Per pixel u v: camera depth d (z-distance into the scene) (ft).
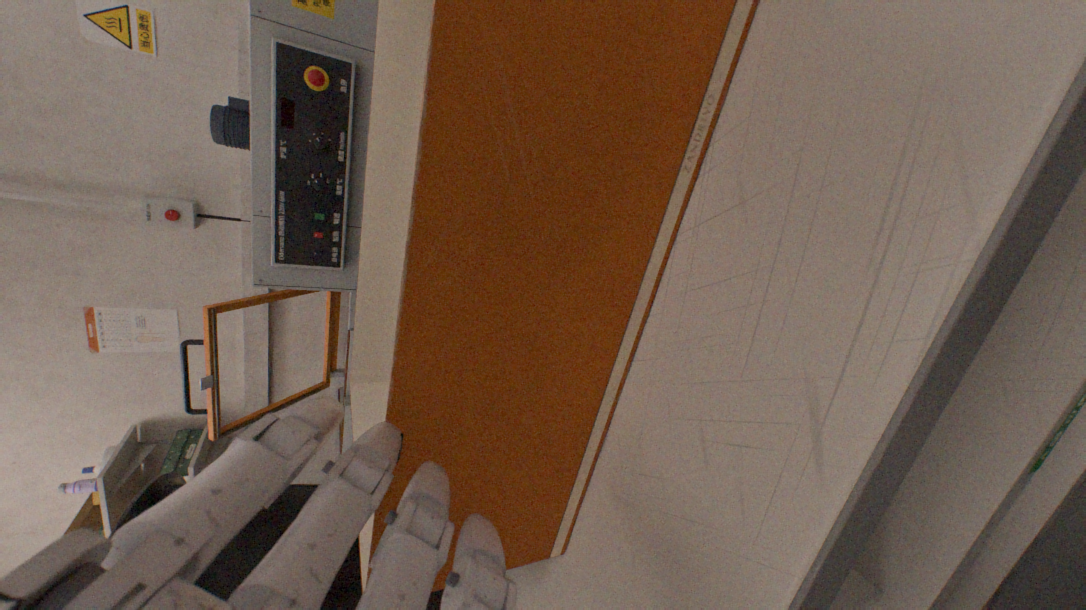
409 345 0.536
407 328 0.525
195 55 5.162
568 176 0.530
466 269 0.525
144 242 5.607
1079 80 0.309
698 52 0.532
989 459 1.166
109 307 5.698
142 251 5.633
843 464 0.433
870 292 0.418
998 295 0.383
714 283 0.585
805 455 0.467
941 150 0.374
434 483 0.399
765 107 0.527
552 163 0.514
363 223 1.081
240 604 0.223
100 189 5.237
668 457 0.648
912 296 0.388
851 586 1.369
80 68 4.800
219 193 5.758
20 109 4.721
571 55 0.469
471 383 0.603
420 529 0.334
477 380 0.606
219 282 6.138
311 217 4.138
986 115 0.349
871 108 0.424
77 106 4.898
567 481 0.795
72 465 6.190
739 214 0.554
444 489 0.402
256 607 0.224
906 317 0.391
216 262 6.033
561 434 0.732
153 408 6.369
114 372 5.993
